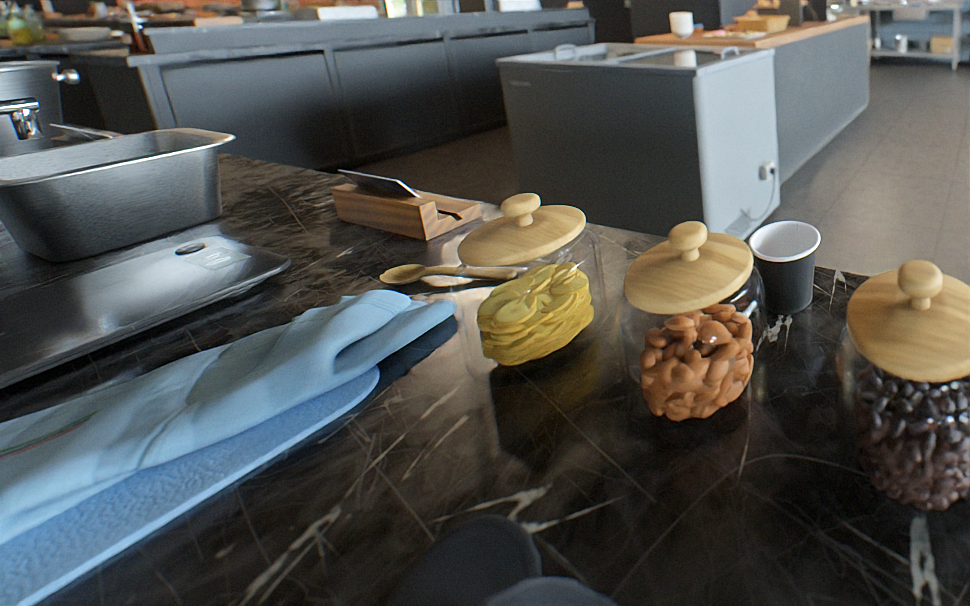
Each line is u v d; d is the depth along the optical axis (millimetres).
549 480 259
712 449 275
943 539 228
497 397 313
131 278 425
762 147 2236
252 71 2681
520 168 2150
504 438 284
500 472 264
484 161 3270
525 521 239
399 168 3167
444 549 226
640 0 5873
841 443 277
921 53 6625
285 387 297
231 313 402
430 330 377
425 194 595
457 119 3717
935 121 4035
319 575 218
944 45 6592
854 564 219
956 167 3004
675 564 220
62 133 876
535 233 333
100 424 278
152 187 524
